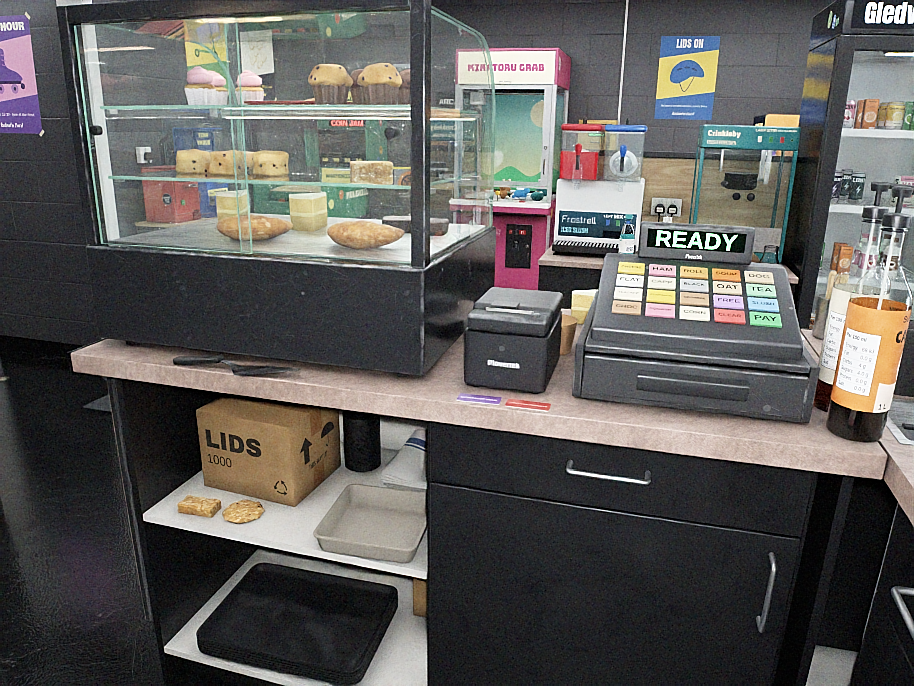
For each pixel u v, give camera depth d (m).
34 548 2.135
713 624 1.147
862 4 2.409
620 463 1.109
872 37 2.428
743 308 1.077
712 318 1.065
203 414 1.534
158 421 1.504
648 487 1.108
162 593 1.568
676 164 3.310
